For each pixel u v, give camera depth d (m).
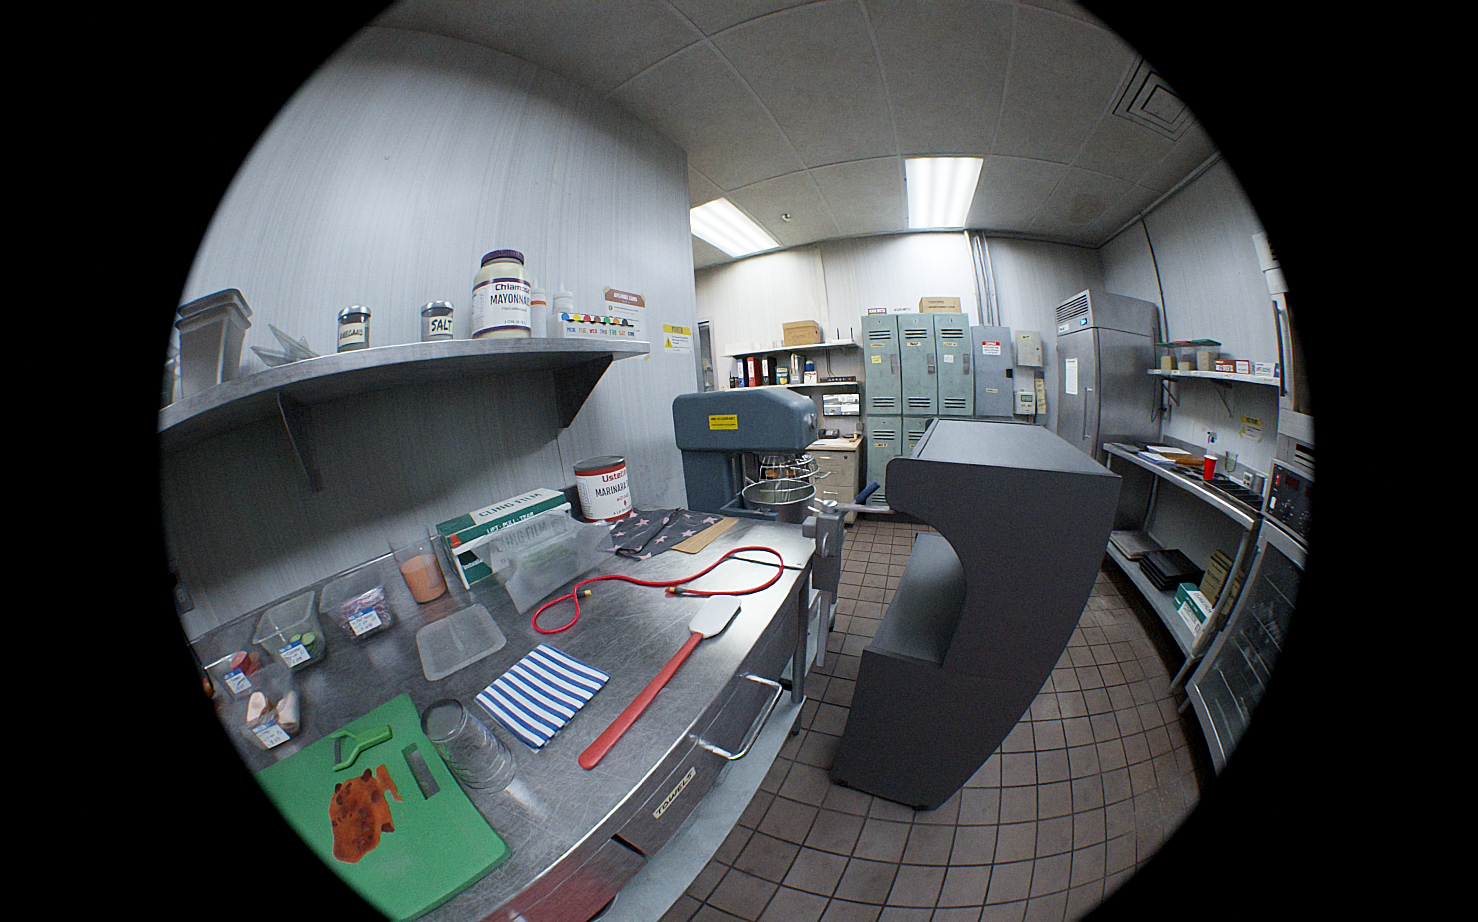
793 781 0.753
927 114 0.816
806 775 0.771
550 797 0.168
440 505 0.609
